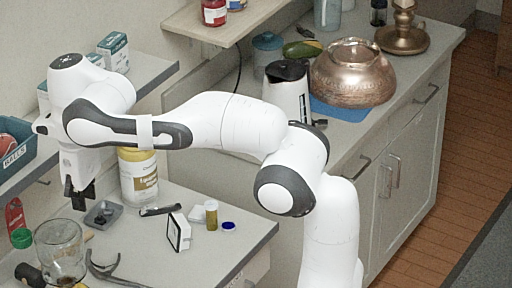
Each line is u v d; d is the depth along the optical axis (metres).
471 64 5.272
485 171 4.579
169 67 2.838
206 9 3.002
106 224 3.008
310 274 2.164
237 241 2.955
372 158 3.460
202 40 3.017
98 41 2.848
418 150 3.861
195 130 2.022
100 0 2.791
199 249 2.930
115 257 2.905
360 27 3.722
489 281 4.032
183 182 3.388
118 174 3.132
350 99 3.292
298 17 3.769
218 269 2.866
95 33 2.824
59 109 2.140
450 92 5.068
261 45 3.354
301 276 2.192
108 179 3.095
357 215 2.097
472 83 5.132
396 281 4.043
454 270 4.085
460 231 4.268
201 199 3.100
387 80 3.319
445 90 3.874
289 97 3.068
